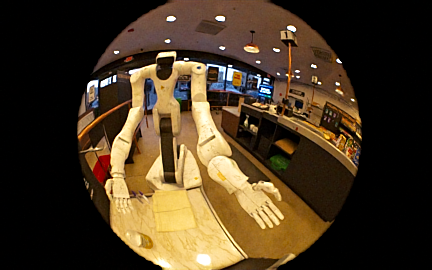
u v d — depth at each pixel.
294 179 1.000
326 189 0.516
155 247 0.134
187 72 0.530
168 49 2.494
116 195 0.161
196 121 0.445
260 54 2.652
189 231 0.265
